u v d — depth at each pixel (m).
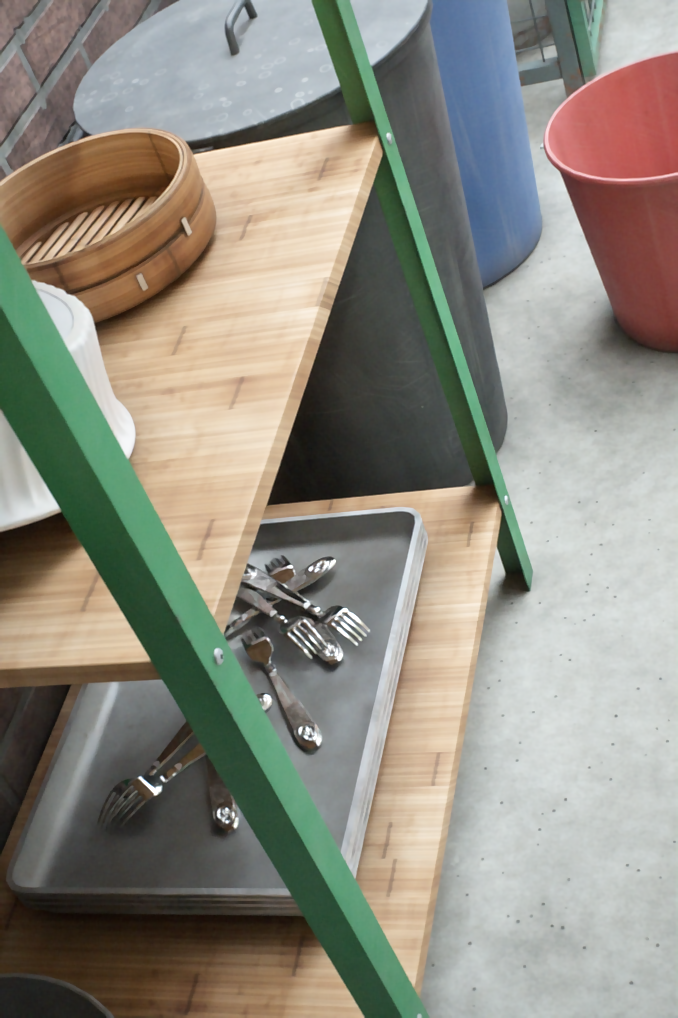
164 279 1.143
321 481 1.755
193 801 1.319
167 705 1.419
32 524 0.988
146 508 0.792
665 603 1.539
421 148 1.494
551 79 2.361
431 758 1.304
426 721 1.337
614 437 1.755
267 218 1.199
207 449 0.989
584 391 1.836
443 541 1.506
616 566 1.600
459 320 1.642
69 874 1.302
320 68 1.402
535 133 2.350
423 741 1.321
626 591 1.568
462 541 1.497
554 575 1.619
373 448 1.686
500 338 1.973
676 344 1.821
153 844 1.297
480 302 1.692
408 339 1.597
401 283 1.549
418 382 1.639
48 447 0.737
